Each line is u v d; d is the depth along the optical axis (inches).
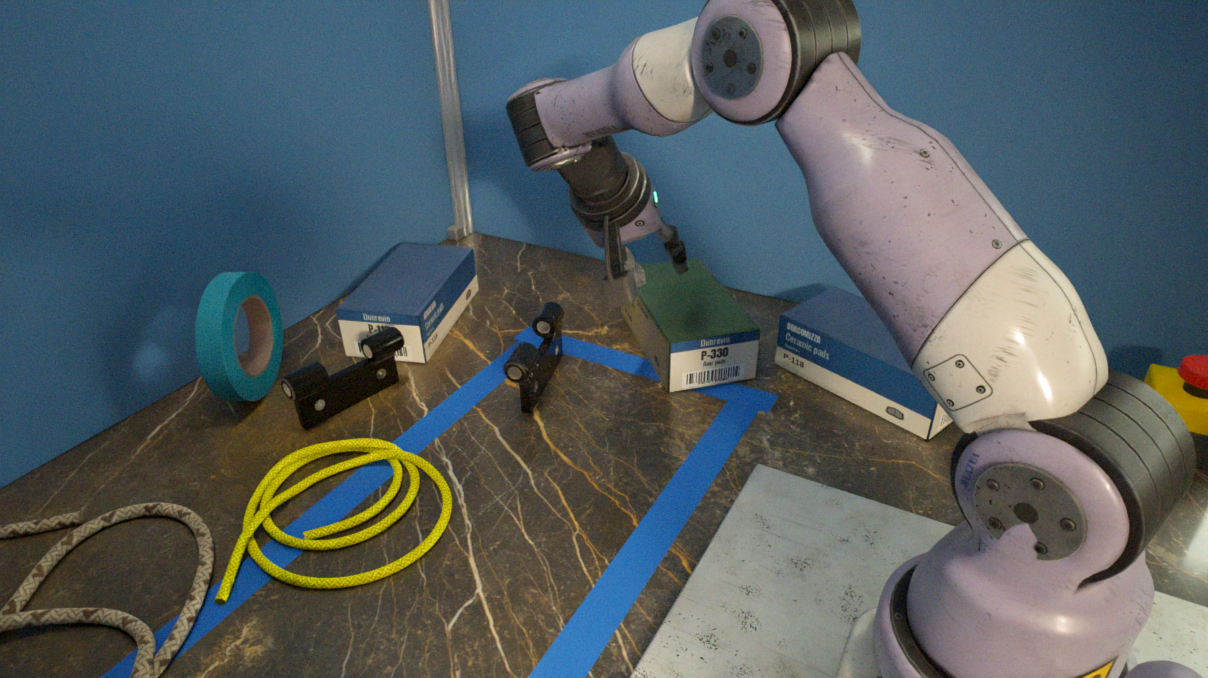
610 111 17.51
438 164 41.74
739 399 29.59
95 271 27.20
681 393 30.06
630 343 33.43
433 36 38.82
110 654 20.29
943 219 12.16
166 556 23.28
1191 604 20.24
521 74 38.15
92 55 25.42
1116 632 12.32
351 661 19.94
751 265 36.55
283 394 30.70
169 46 27.57
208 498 25.49
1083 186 28.09
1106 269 28.96
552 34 36.25
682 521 24.02
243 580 22.38
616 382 30.84
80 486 26.17
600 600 21.44
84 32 25.04
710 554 22.23
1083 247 29.01
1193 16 24.36
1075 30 26.08
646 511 24.45
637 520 24.12
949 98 29.00
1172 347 29.03
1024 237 12.40
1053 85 27.13
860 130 12.92
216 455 27.45
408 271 34.76
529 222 42.29
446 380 31.28
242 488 25.88
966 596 13.16
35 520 24.19
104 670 19.87
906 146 12.50
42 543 23.87
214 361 27.40
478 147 41.67
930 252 12.20
